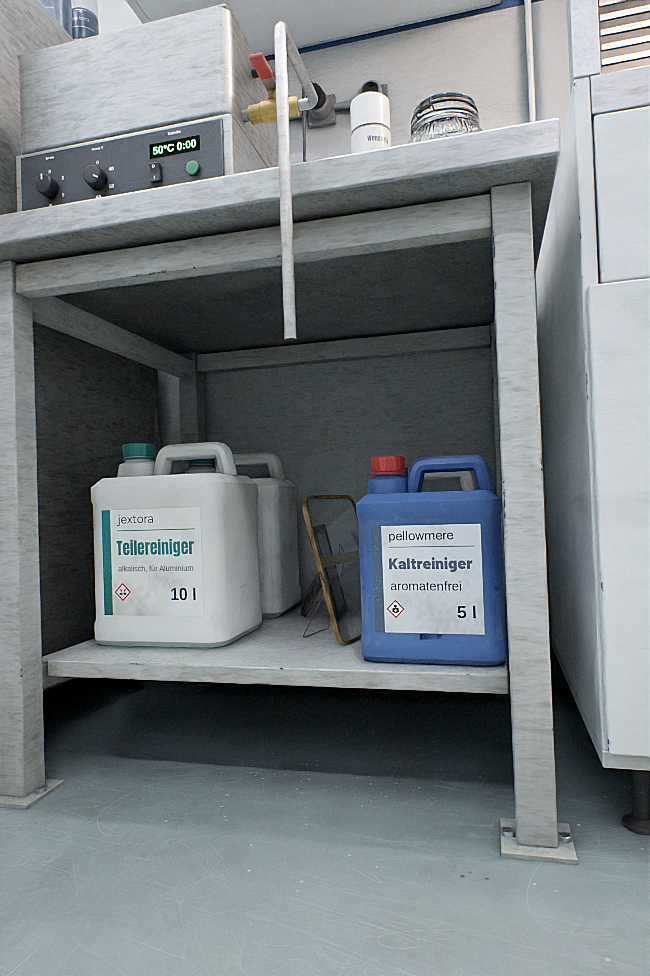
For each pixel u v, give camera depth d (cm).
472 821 78.6
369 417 143.0
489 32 137.3
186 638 97.0
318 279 101.9
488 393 136.6
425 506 82.7
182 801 86.8
